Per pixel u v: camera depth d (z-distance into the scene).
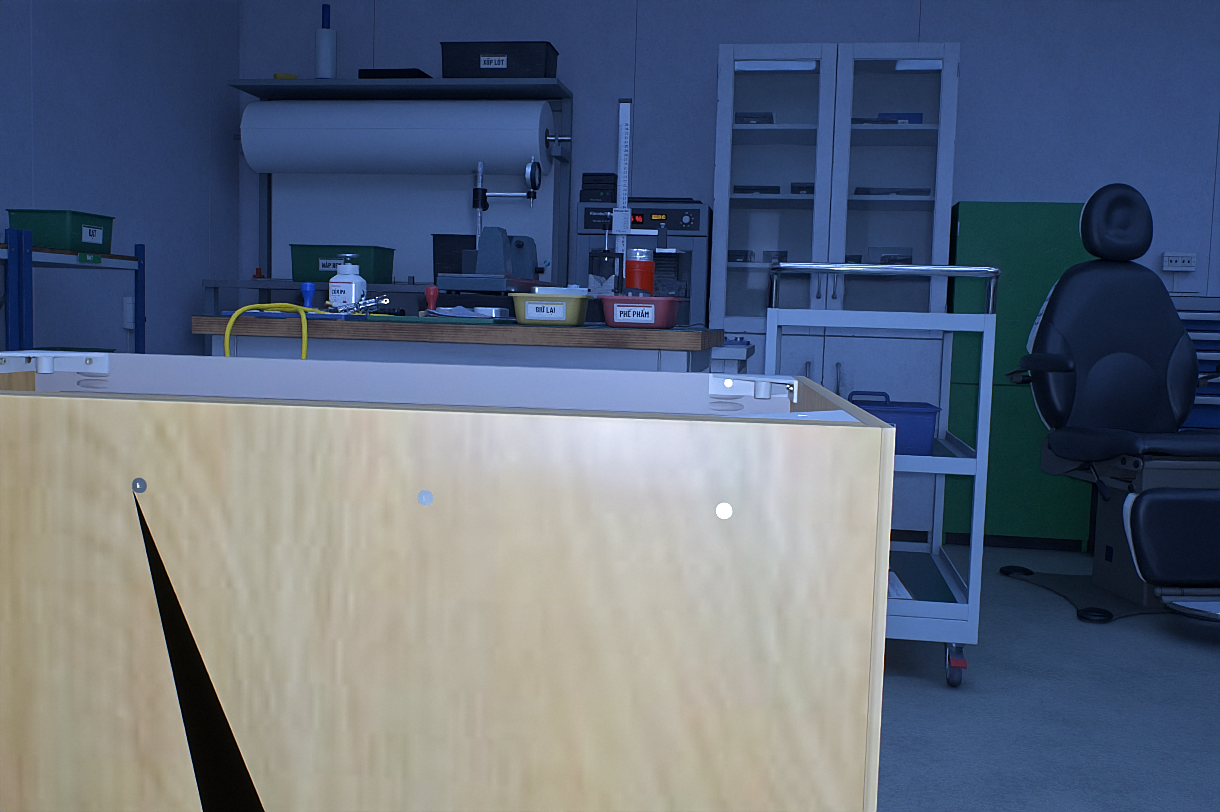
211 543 0.592
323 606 0.590
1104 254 3.681
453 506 0.580
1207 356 3.983
